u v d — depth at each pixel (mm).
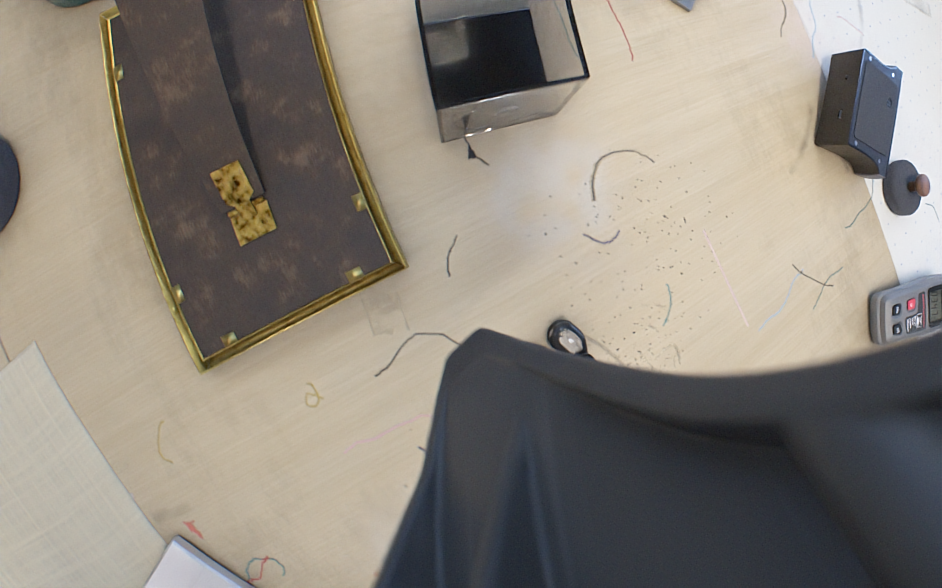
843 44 445
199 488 113
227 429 133
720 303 324
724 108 347
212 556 104
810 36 416
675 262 308
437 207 224
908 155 489
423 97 225
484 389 59
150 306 118
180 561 88
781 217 367
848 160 417
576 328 250
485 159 243
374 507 173
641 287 291
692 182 323
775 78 383
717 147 339
